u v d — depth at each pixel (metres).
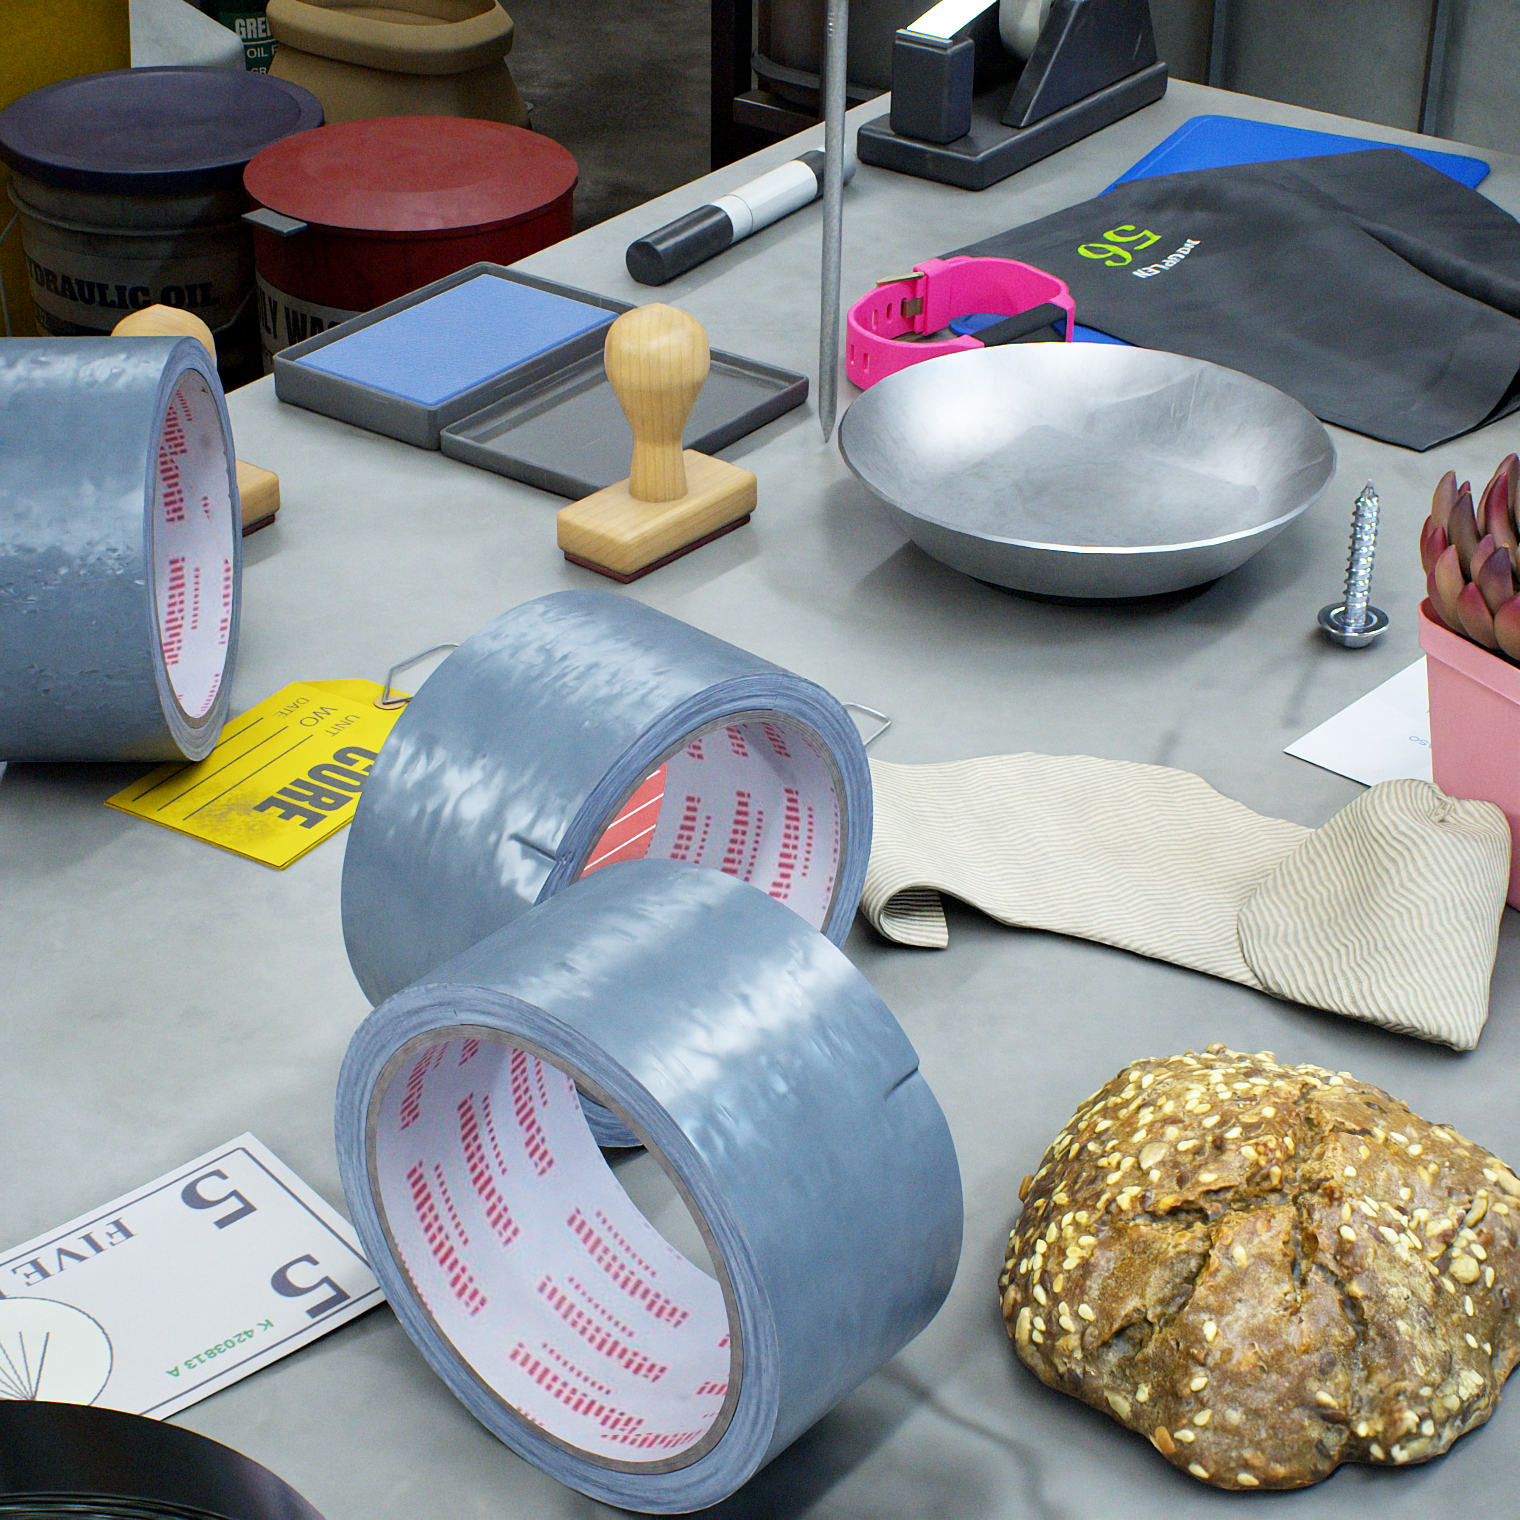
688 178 3.984
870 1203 0.570
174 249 2.985
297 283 2.836
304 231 2.801
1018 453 0.994
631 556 0.937
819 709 0.692
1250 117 1.317
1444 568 0.752
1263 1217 0.625
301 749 0.855
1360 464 1.023
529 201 2.826
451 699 0.672
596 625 0.684
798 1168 0.558
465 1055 0.620
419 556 0.958
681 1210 0.688
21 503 0.779
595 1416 0.614
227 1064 0.732
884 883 0.771
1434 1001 0.737
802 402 1.058
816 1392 0.572
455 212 2.792
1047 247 1.175
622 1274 0.646
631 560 0.938
